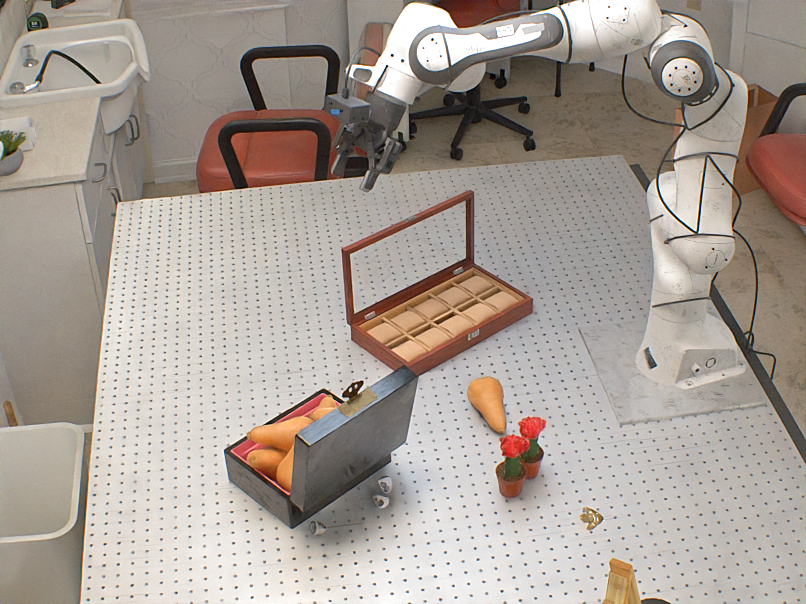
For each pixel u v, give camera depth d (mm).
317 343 2392
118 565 1908
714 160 1964
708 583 1836
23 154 3037
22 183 2924
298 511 1958
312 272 2602
